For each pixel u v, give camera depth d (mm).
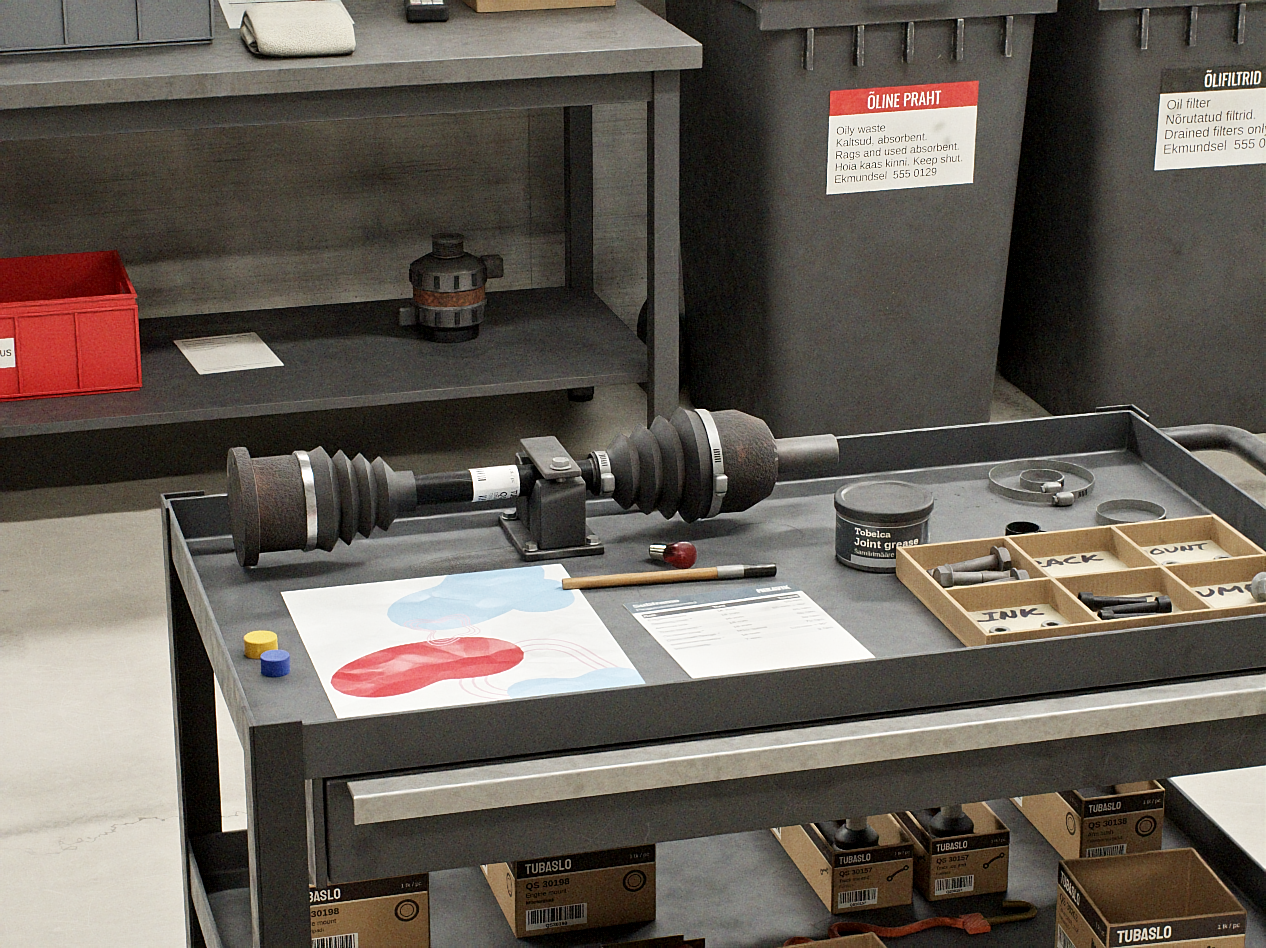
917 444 2739
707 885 2662
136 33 4866
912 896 2641
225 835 2677
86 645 4565
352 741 2134
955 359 5283
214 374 5132
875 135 5074
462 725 2153
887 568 2498
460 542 2573
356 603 2437
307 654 2339
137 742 4228
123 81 4657
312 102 4795
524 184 5667
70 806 4033
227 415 4966
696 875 2680
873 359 5233
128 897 3783
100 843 3927
